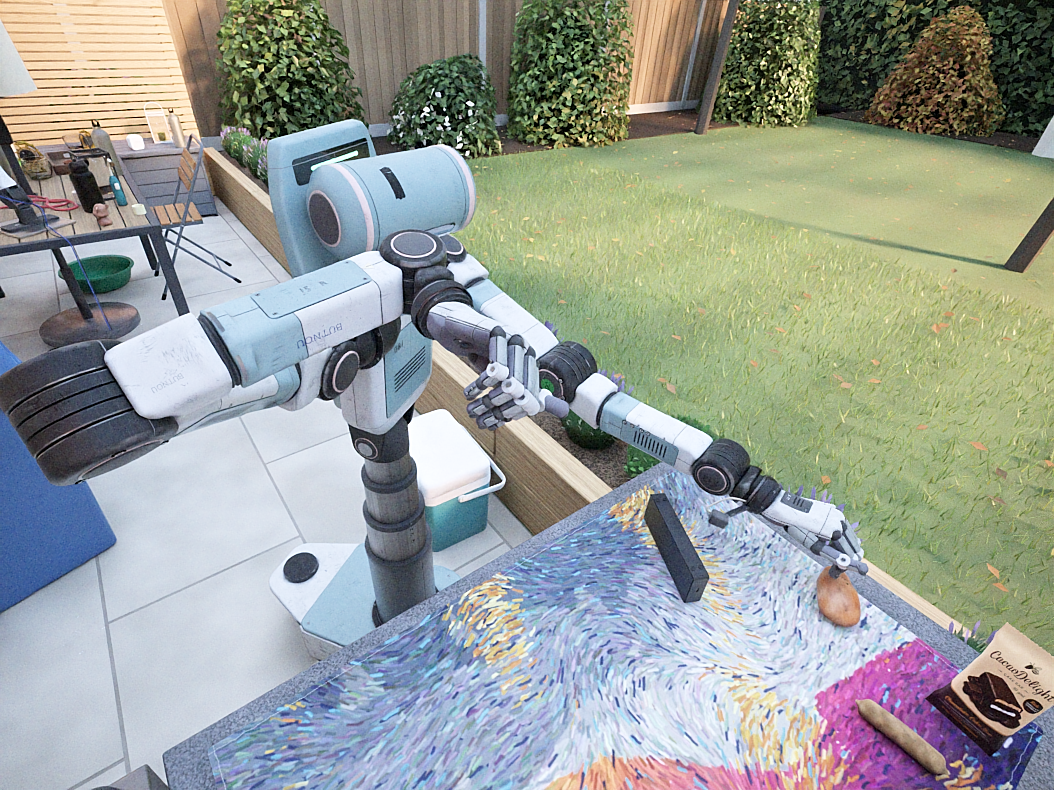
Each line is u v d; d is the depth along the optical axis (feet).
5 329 9.869
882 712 2.158
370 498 3.858
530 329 3.271
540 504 6.174
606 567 2.759
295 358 1.665
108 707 4.824
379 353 2.762
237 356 1.500
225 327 1.491
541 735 2.113
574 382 3.107
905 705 2.267
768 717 2.204
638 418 2.971
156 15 13.884
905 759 2.101
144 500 6.765
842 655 2.433
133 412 1.409
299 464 7.399
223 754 2.012
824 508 2.588
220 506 6.741
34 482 5.227
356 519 6.671
